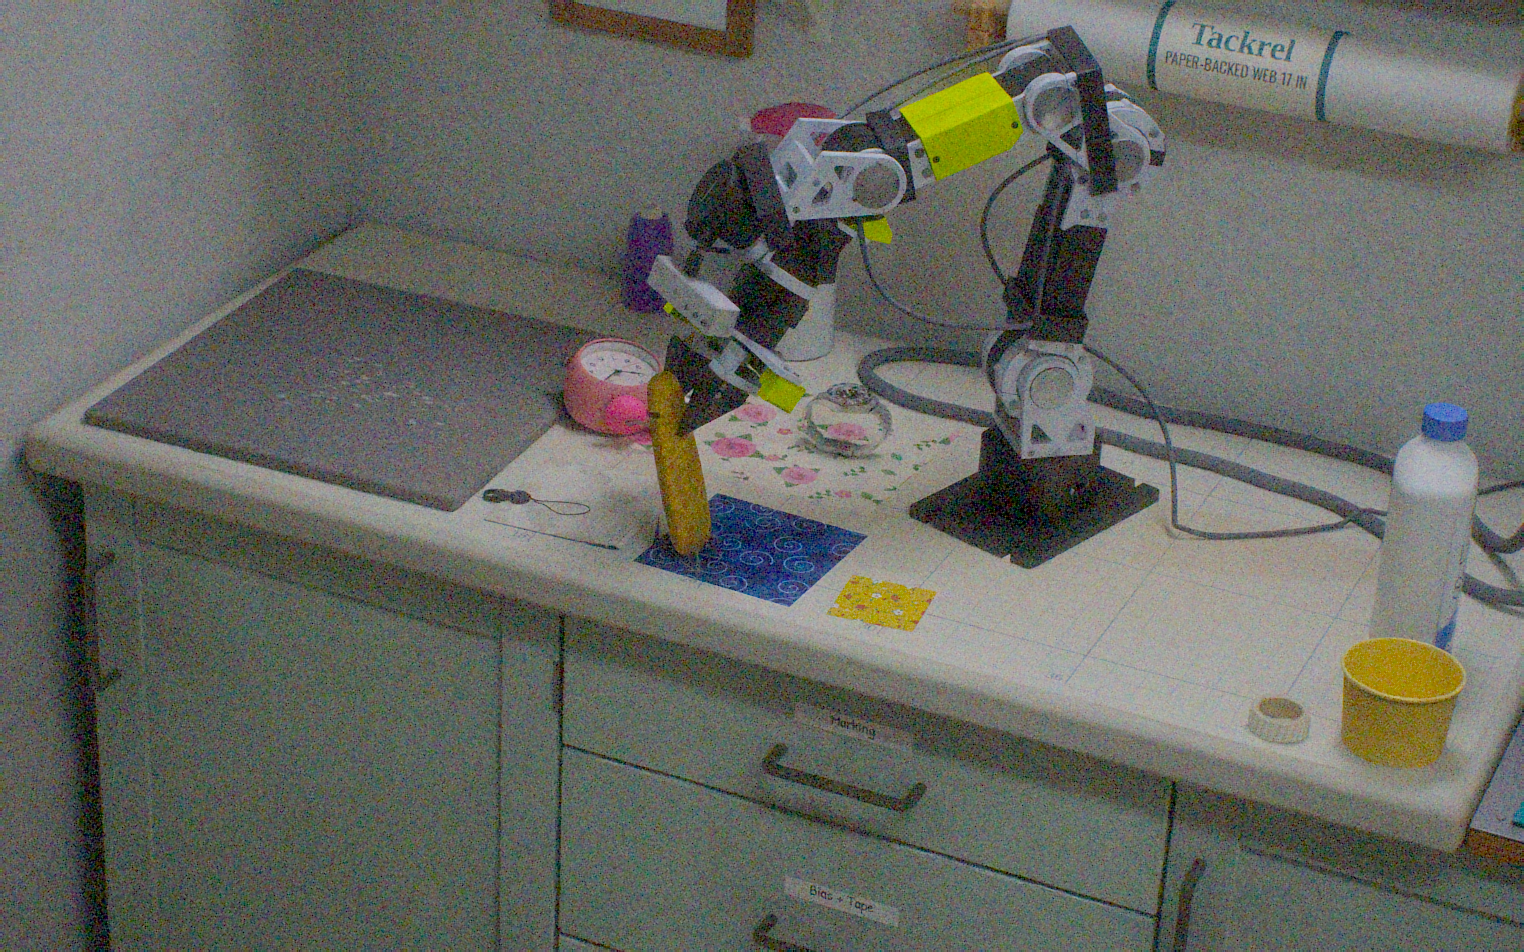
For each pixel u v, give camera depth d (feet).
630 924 8.677
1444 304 8.769
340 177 10.158
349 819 9.005
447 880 8.935
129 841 9.402
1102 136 7.938
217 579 8.857
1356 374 8.967
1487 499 8.720
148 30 8.976
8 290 8.645
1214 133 8.862
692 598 8.028
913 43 9.155
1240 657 7.873
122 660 9.115
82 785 9.572
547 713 8.505
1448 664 7.512
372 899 9.092
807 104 9.115
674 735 8.347
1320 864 7.645
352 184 10.225
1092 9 8.512
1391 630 7.689
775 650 7.929
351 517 8.370
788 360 9.339
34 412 8.891
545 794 8.623
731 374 7.962
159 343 9.402
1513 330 8.712
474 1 9.746
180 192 9.319
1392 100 8.202
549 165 9.867
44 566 9.114
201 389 8.908
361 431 8.711
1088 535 8.401
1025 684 7.709
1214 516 8.558
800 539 8.337
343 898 9.140
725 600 8.023
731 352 7.984
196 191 9.397
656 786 8.443
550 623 8.377
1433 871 7.517
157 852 9.398
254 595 8.820
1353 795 7.378
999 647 7.867
